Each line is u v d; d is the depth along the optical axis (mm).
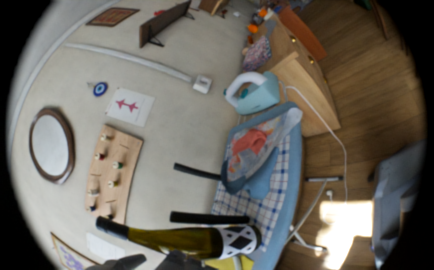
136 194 368
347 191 435
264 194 245
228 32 886
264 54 484
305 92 516
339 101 681
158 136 464
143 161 415
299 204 762
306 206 694
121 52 440
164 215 392
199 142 537
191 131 532
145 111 458
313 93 497
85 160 291
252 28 755
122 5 457
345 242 228
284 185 217
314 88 465
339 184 520
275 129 297
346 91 611
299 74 435
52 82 185
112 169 337
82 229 174
